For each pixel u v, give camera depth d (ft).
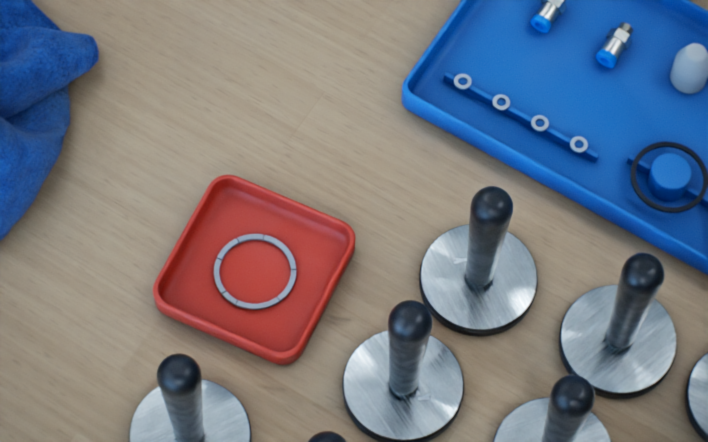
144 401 3.350
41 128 3.577
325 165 3.604
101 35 3.725
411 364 3.210
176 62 3.699
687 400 3.376
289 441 3.357
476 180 3.596
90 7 3.753
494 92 3.671
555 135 3.606
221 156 3.608
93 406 3.378
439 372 3.386
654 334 3.426
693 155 3.585
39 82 3.558
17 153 3.436
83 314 3.458
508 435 3.335
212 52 3.711
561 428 3.114
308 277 3.489
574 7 3.763
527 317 3.472
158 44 3.717
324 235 3.527
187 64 3.698
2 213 3.454
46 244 3.519
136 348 3.430
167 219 3.547
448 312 3.438
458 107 3.655
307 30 3.737
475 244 3.296
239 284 3.480
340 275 3.465
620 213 3.504
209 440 3.320
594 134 3.634
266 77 3.688
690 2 3.709
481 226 3.217
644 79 3.692
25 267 3.497
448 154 3.620
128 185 3.577
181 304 3.460
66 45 3.598
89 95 3.663
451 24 3.685
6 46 3.624
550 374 3.423
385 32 3.738
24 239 3.523
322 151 3.617
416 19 3.753
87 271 3.496
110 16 3.745
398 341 3.121
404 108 3.662
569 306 3.483
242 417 3.341
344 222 3.494
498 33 3.731
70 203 3.558
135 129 3.631
